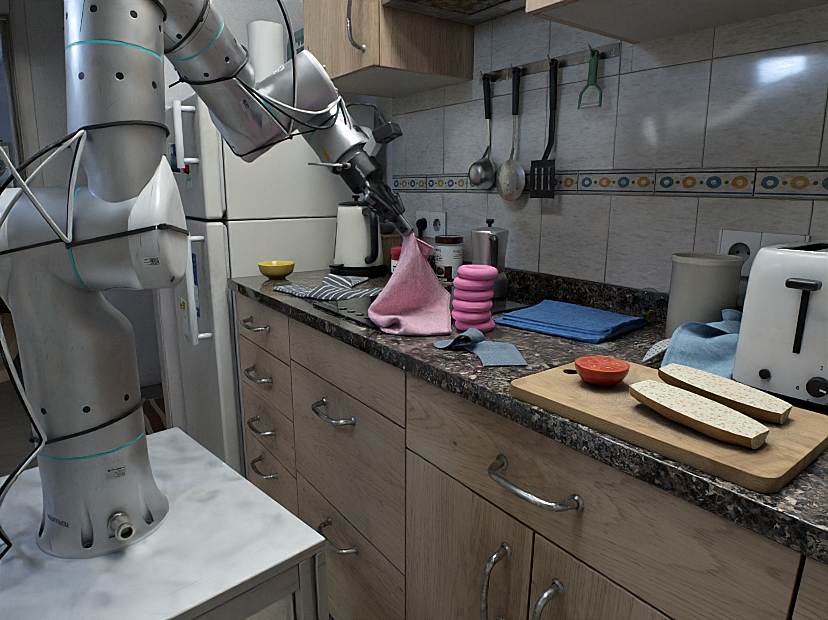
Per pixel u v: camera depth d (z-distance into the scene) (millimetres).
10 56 2647
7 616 533
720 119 996
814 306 624
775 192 936
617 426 584
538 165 1313
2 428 2679
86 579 592
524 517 735
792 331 645
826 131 861
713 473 505
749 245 976
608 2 868
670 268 1117
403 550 1016
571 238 1314
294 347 1321
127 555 634
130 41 577
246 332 1611
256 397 1613
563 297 1341
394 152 1872
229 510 730
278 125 936
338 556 1269
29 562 616
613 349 914
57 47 2726
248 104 894
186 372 2084
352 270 1640
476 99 1516
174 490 777
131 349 656
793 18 875
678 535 549
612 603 629
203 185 1576
